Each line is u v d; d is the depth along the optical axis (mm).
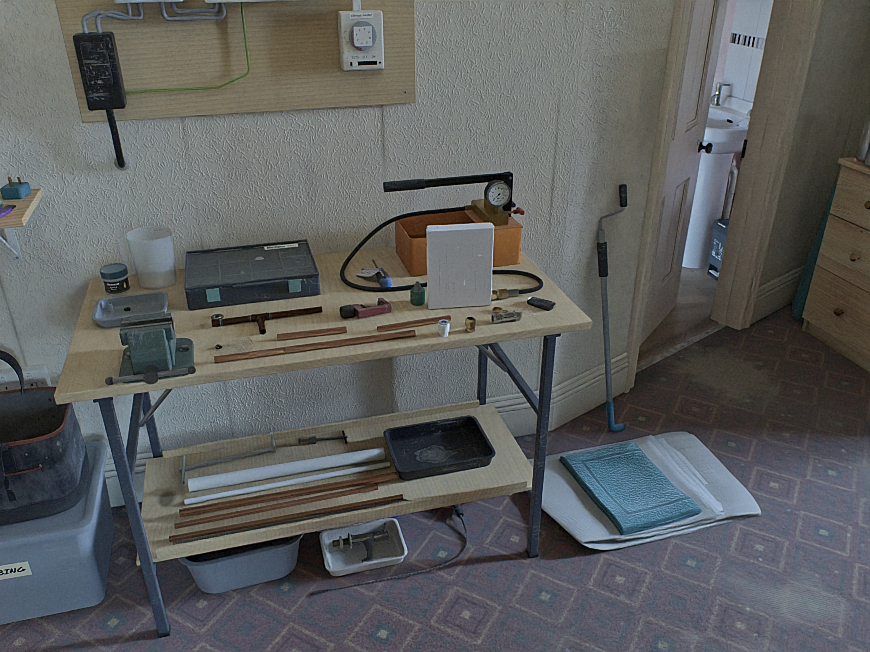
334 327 1788
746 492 2443
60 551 1941
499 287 1985
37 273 2037
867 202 2957
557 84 2184
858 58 3242
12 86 1816
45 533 1893
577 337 2693
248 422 2435
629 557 2220
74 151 1920
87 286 2089
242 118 1993
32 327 2101
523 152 2255
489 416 2451
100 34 1747
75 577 1998
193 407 2356
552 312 1853
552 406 2723
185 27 1842
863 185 3003
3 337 2093
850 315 3156
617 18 2200
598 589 2113
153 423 2226
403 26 1978
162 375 1508
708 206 3976
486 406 2502
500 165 2254
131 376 1495
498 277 2042
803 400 2957
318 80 1984
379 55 1952
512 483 2114
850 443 2708
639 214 2647
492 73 2117
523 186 2307
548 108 2211
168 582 2144
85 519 1937
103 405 1624
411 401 2571
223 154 2023
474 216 2138
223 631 1992
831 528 2324
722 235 3860
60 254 2030
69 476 1933
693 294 3824
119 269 1945
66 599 2028
